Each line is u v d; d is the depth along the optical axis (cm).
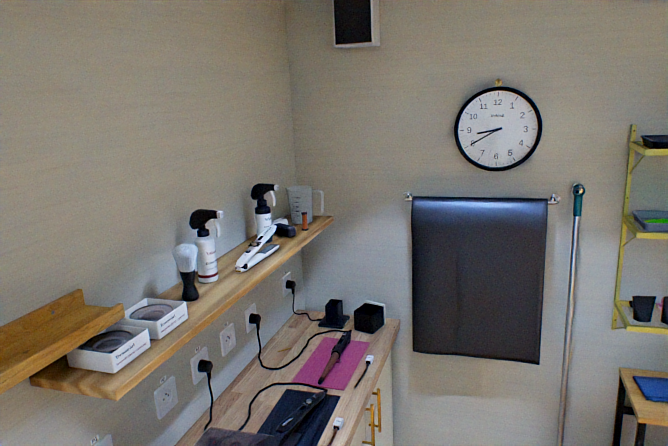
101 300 113.6
